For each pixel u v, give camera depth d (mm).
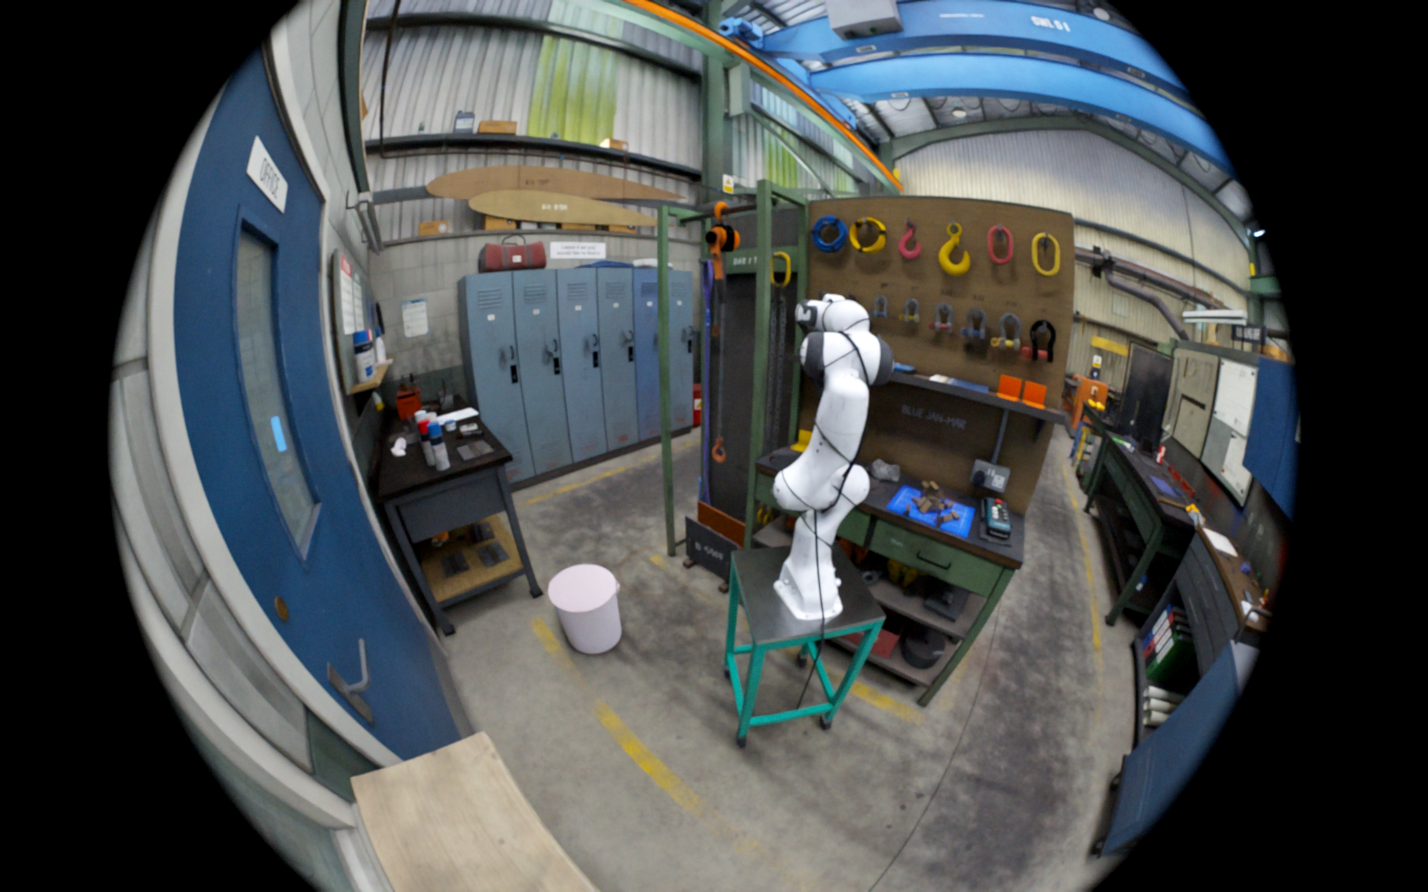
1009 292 887
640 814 796
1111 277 3380
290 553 320
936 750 905
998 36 1069
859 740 1046
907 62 2616
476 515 1538
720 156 3596
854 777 891
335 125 432
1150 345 3601
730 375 1948
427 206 2121
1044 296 794
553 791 831
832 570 944
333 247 799
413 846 116
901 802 734
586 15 2056
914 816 658
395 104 1420
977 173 5640
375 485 1113
